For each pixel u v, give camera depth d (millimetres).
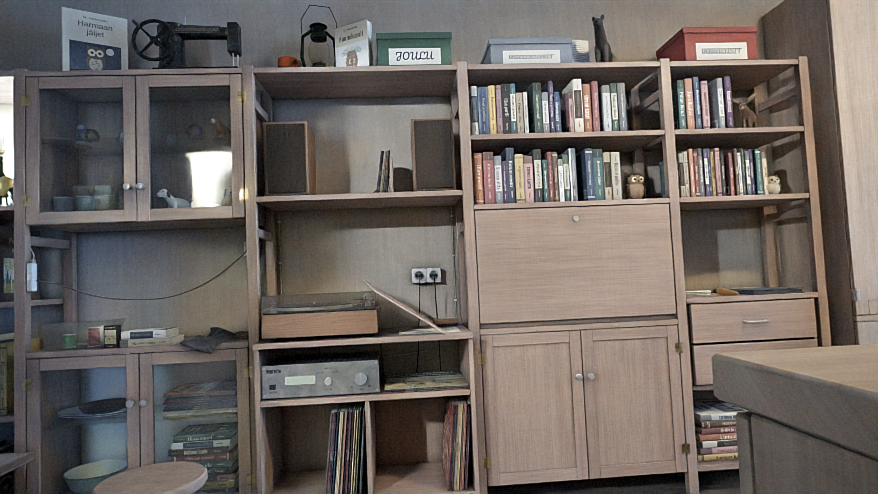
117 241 2327
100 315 2305
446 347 2393
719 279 2508
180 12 2403
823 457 260
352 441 1983
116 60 2250
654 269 2151
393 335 2015
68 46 2162
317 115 2420
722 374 340
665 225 2164
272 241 2332
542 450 2082
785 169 2479
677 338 2140
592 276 2131
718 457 2168
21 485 1937
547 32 2519
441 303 2411
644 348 2134
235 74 2077
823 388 258
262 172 2336
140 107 2044
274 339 1965
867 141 2176
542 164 2177
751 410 315
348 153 2420
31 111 2015
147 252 2333
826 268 2264
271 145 2132
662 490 2192
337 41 2258
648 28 2555
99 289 2311
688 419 2123
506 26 2506
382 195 2091
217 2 2418
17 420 1948
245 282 2355
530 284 2112
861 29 2203
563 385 2102
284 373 1966
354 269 2392
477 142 2180
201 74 2077
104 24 2235
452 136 2193
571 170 2182
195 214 2036
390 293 2397
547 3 2527
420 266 2413
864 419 236
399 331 2149
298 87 2262
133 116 2041
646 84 2418
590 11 2540
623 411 2113
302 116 2415
